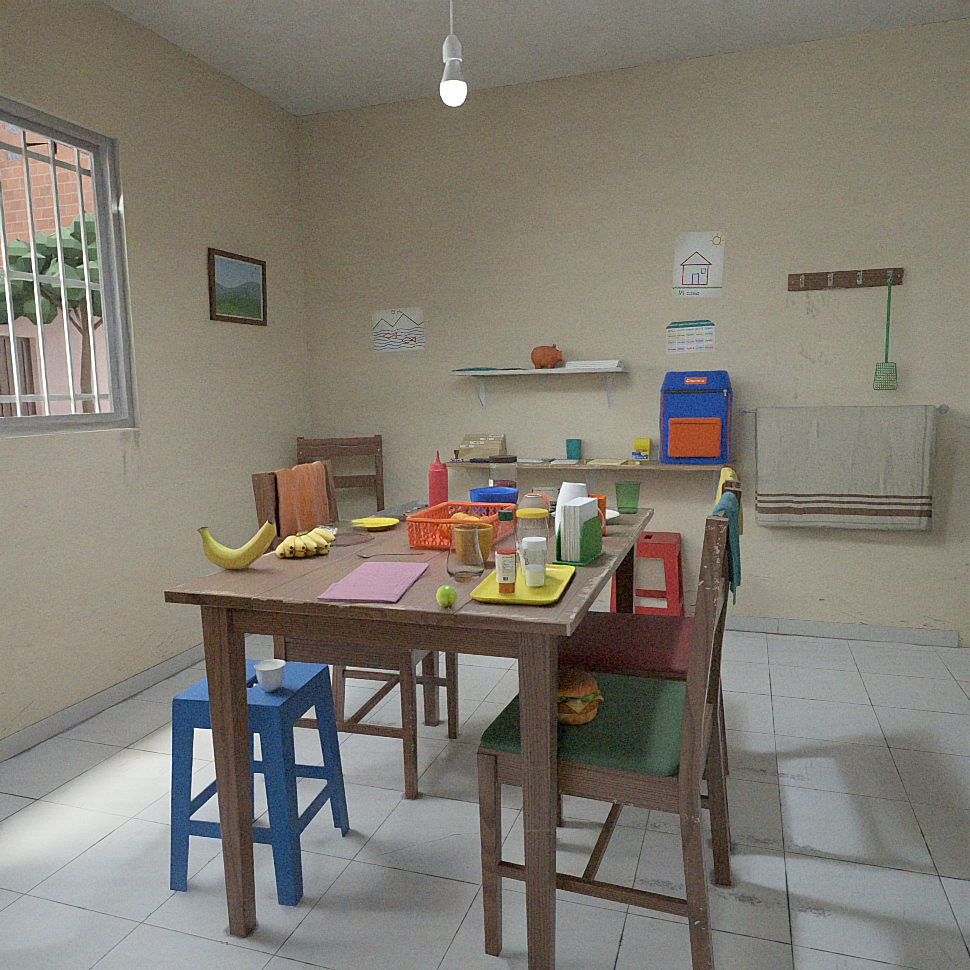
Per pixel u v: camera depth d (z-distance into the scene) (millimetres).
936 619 3285
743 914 1655
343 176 3874
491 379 3766
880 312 3205
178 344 3134
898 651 3231
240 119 3484
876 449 3173
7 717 2436
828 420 3223
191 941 1607
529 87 3534
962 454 3177
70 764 2389
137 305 2919
